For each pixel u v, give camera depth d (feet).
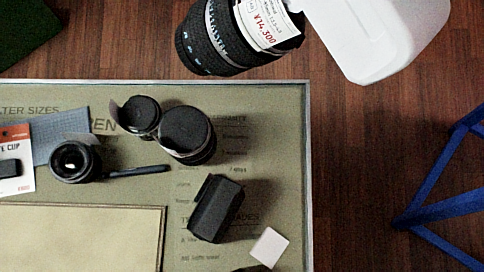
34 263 2.299
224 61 1.315
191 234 2.330
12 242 2.326
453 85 5.644
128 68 5.810
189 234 2.330
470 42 5.762
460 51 5.739
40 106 2.505
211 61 1.333
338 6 0.971
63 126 2.464
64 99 2.512
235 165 2.404
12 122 2.481
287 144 2.423
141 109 2.267
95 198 2.386
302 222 2.355
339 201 5.363
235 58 1.291
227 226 2.243
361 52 1.012
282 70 5.750
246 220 2.338
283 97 2.483
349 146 5.508
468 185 5.366
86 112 2.469
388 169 5.432
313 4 1.011
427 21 0.906
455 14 5.851
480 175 5.389
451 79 5.661
